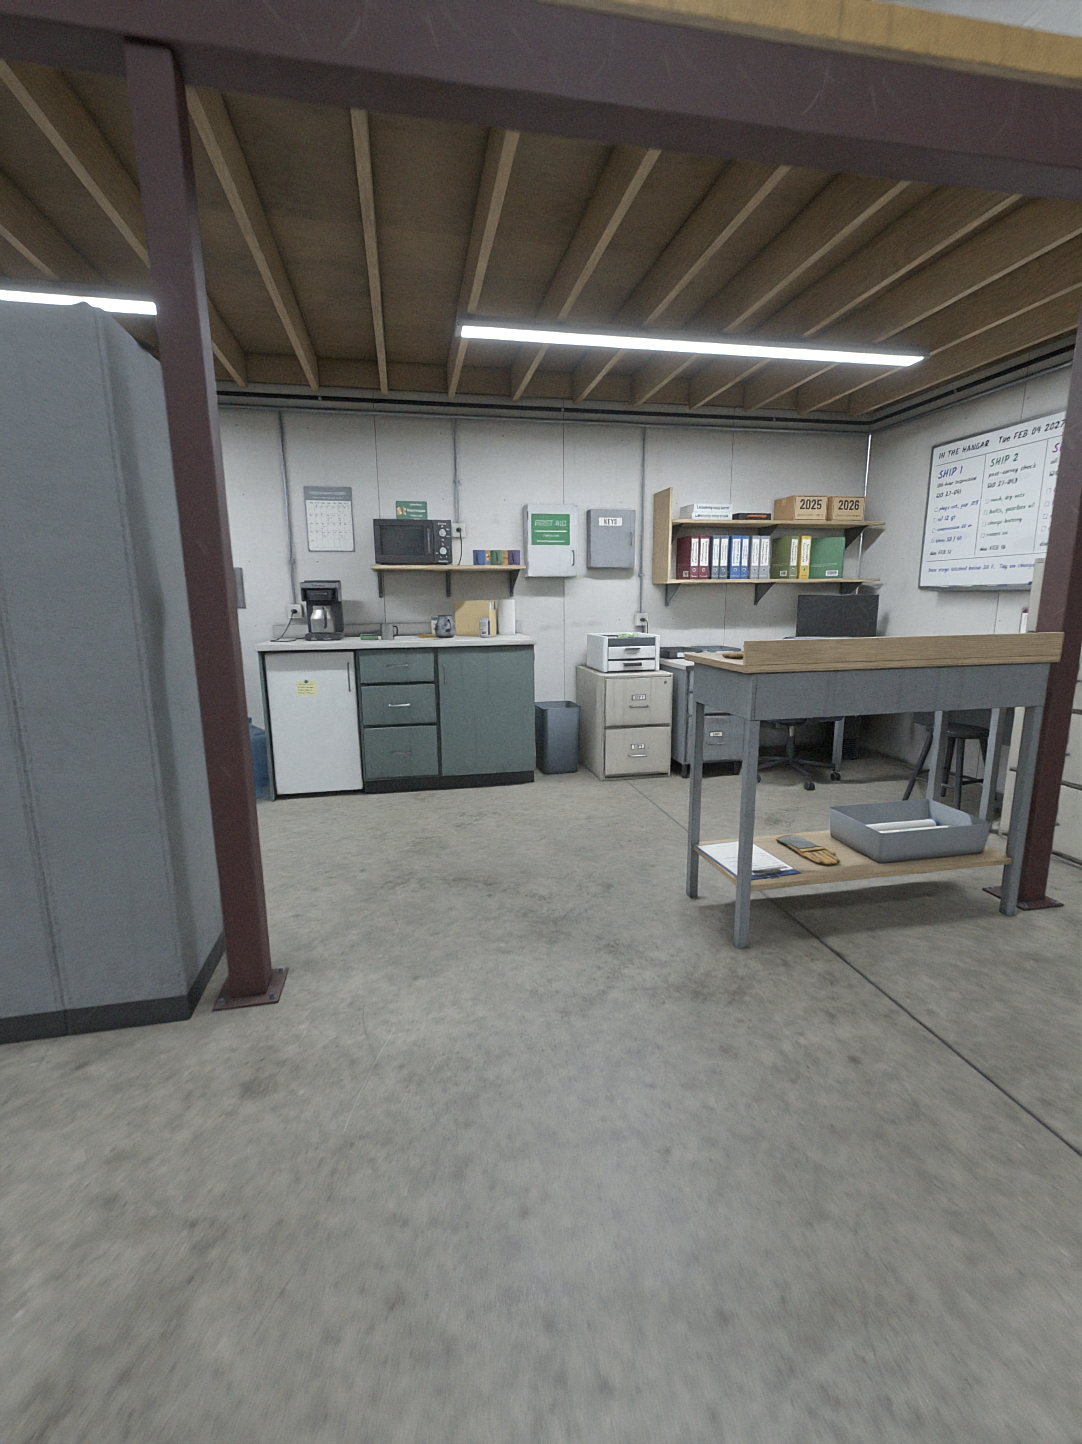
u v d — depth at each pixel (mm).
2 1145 1426
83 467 1541
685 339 3065
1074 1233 1209
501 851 3021
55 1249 1197
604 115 1704
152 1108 1521
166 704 1766
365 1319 1074
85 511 1558
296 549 4107
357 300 3165
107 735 1657
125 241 2639
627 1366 1005
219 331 3288
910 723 4482
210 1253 1185
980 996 1909
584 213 2453
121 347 1592
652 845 3076
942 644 2102
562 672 4601
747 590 4767
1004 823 3092
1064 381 3360
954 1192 1290
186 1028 1801
